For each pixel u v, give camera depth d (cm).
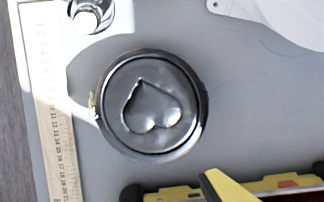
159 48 33.3
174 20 32.6
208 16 32.2
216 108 33.9
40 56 34.2
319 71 32.2
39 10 33.3
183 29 32.7
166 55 31.1
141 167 36.0
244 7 29.4
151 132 29.8
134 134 30.1
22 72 35.3
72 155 36.0
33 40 34.0
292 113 33.2
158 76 30.5
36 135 36.6
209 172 9.3
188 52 33.1
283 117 33.4
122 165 36.2
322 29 24.0
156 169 35.9
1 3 118.4
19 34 34.5
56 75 34.4
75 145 36.2
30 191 132.1
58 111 35.2
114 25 33.3
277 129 33.7
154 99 29.9
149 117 29.7
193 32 32.7
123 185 36.7
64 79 34.4
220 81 33.3
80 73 34.7
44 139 36.0
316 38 24.2
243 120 33.9
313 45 24.4
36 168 37.3
